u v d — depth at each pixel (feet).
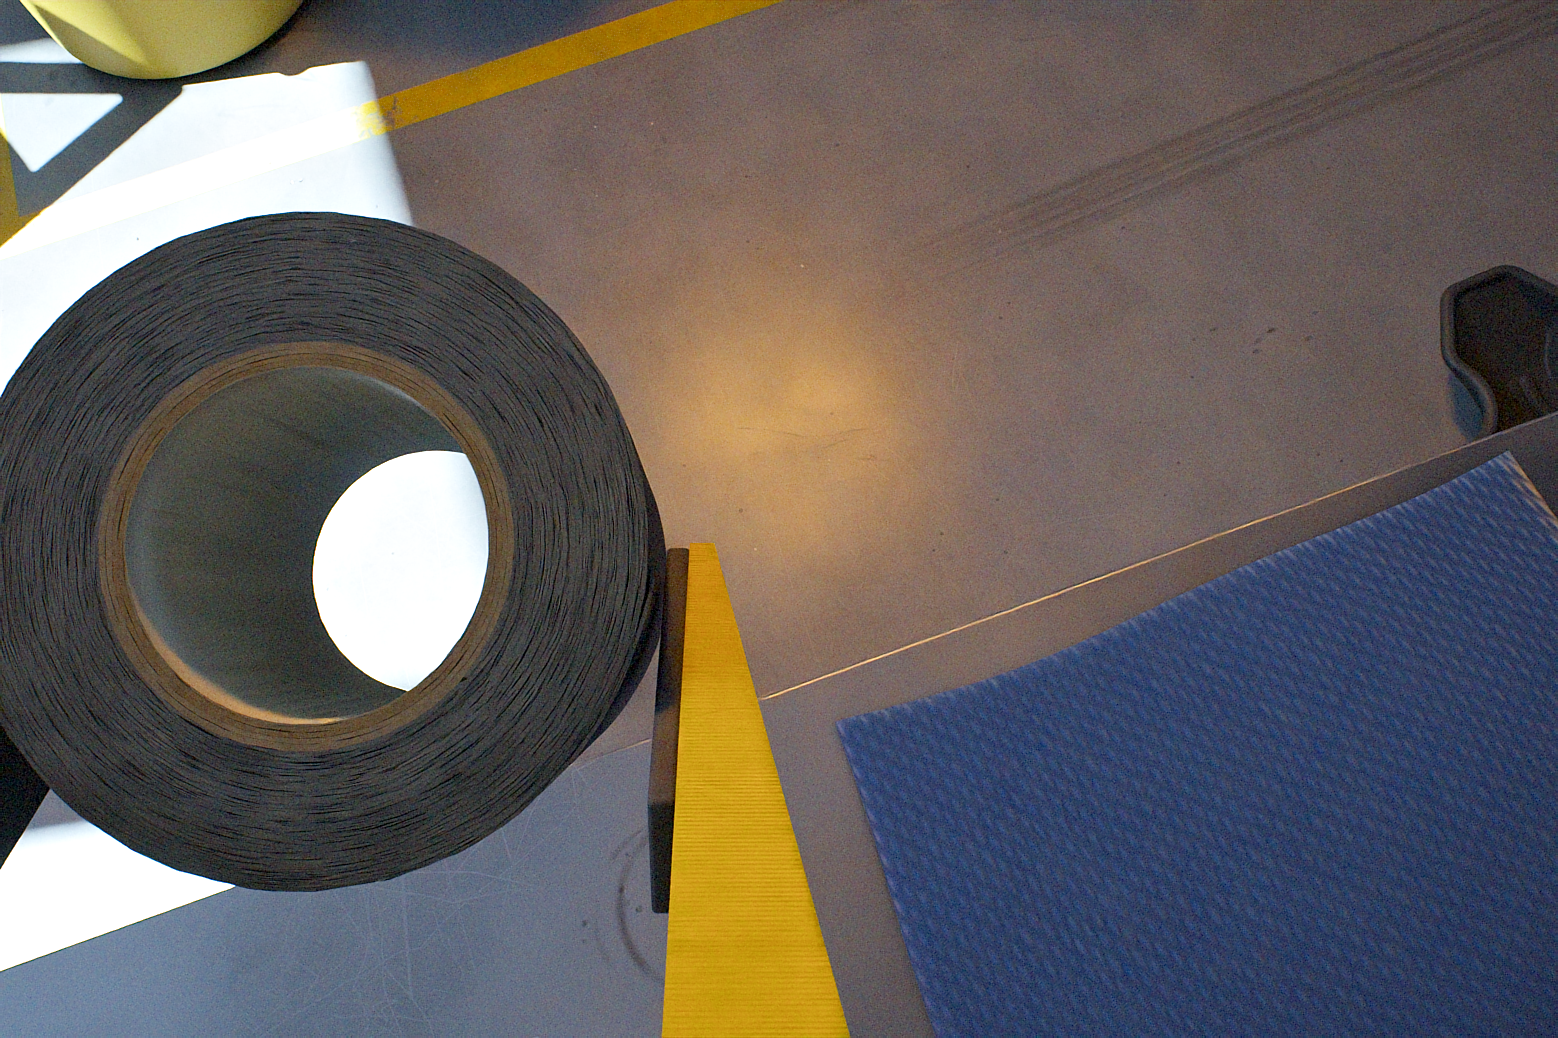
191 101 5.273
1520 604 1.165
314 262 0.335
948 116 4.970
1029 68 5.021
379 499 4.576
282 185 5.090
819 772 1.163
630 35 5.220
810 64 5.106
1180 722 1.151
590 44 5.219
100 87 5.334
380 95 5.211
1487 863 1.091
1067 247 4.728
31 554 0.326
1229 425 4.434
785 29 5.176
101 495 0.328
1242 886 1.099
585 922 1.132
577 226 4.919
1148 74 4.970
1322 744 1.136
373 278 0.335
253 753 0.325
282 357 0.333
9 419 0.329
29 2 5.004
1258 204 4.732
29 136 5.271
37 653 0.324
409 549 4.499
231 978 1.137
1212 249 4.680
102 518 0.327
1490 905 1.079
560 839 1.159
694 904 0.277
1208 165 4.806
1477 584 1.174
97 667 0.325
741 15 5.218
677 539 4.438
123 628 0.326
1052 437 4.468
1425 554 1.187
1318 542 1.198
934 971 1.092
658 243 4.865
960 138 4.931
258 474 0.400
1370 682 1.152
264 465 0.400
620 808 1.165
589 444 0.334
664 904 0.325
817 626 4.291
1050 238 4.747
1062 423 4.483
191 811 0.323
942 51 5.081
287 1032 1.118
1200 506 4.339
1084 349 4.577
